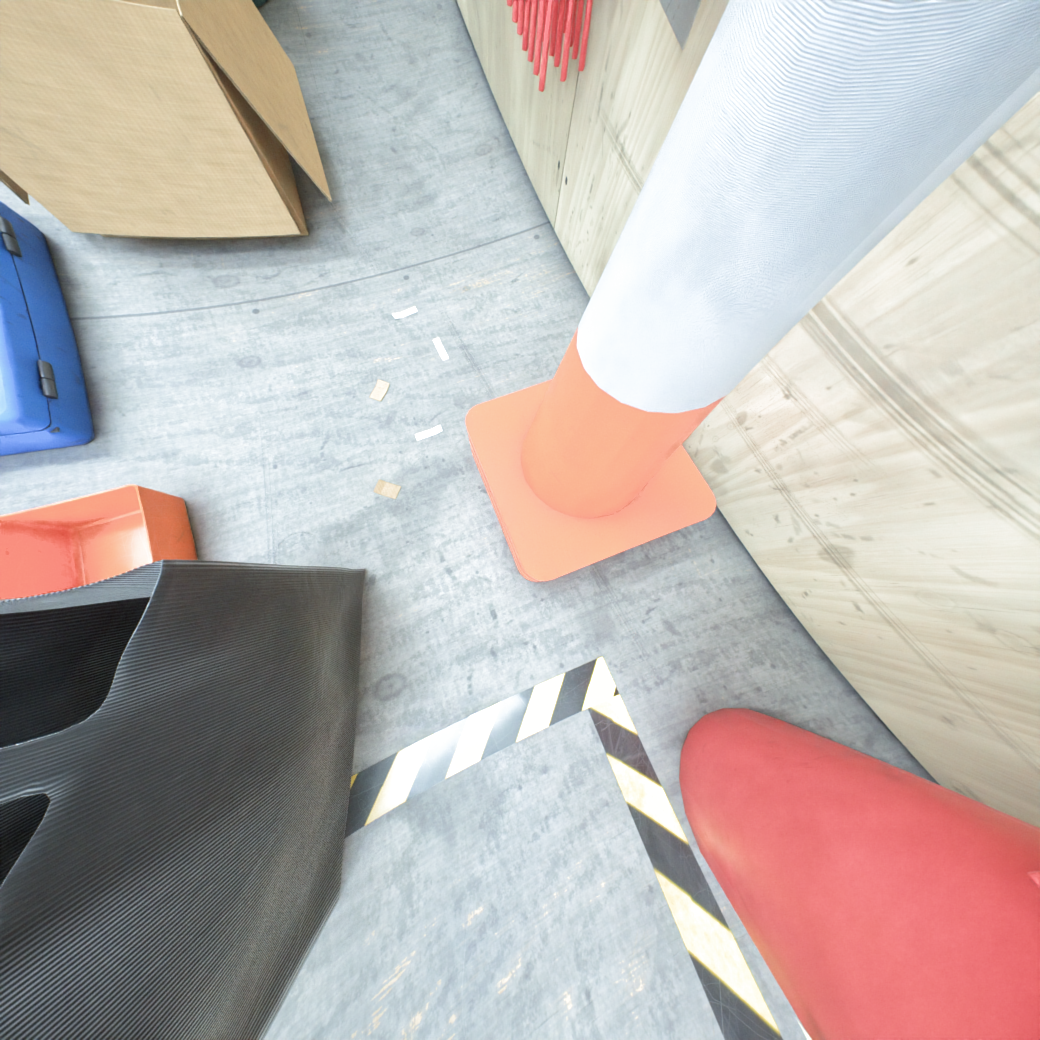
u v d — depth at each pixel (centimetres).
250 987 26.2
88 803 19.1
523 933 33.8
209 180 52.4
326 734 31.6
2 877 26.5
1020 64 9.6
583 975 33.3
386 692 39.2
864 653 35.6
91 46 46.1
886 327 25.8
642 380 17.2
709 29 32.1
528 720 38.1
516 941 33.7
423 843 35.4
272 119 52.5
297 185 64.3
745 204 11.1
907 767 37.8
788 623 41.3
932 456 26.0
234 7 55.9
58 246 58.4
